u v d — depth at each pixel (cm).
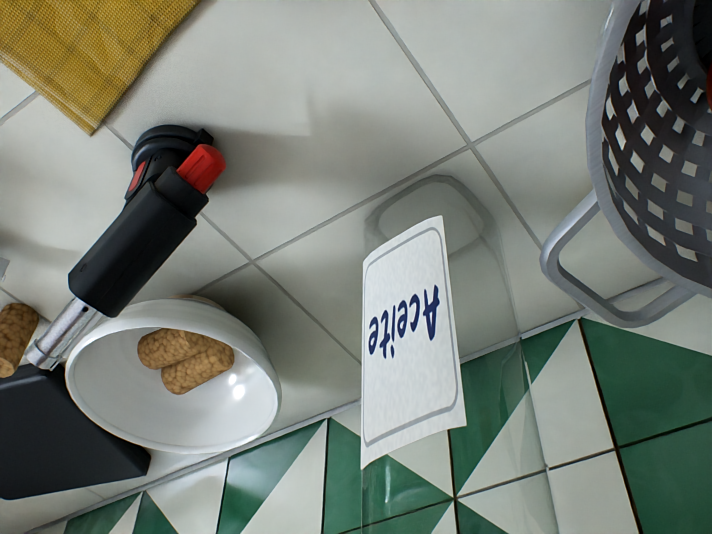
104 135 37.4
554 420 42.1
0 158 38.6
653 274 43.2
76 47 33.7
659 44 30.1
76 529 64.6
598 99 23.7
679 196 39.1
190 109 36.2
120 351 45.8
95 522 63.5
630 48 29.0
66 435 53.8
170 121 36.7
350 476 48.9
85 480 58.2
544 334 46.6
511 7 32.2
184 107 36.1
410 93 35.3
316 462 51.8
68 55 34.0
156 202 32.7
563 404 42.4
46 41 33.5
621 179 29.5
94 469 57.0
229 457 58.2
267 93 35.5
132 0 32.0
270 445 56.0
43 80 34.9
